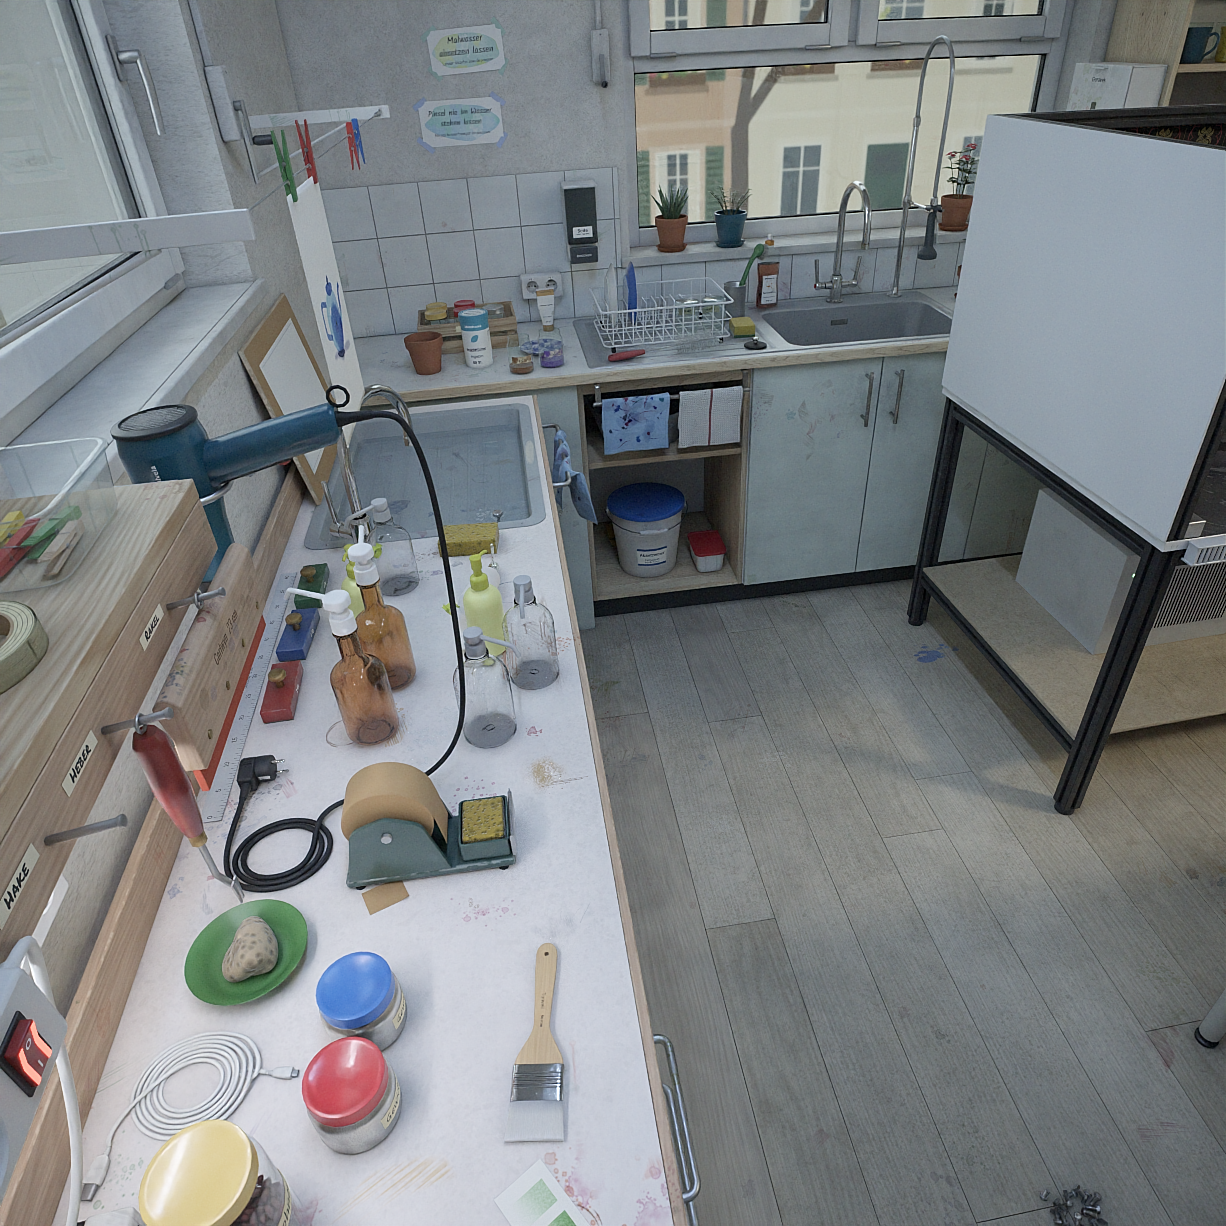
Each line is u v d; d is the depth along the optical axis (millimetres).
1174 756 2274
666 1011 1758
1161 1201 1419
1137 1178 1451
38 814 474
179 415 808
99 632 566
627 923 932
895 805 2186
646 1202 706
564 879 985
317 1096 726
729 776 2300
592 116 2495
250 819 1083
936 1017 1716
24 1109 367
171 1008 870
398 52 2333
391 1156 744
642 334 2645
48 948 806
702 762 2348
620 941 914
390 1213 707
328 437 824
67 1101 528
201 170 1631
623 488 2933
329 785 1127
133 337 1455
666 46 2514
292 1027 849
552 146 2526
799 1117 1571
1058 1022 1692
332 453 1986
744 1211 1447
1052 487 1983
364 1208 711
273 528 1598
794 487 2689
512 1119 759
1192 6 2247
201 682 638
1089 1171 1466
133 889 922
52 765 493
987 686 2550
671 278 2793
